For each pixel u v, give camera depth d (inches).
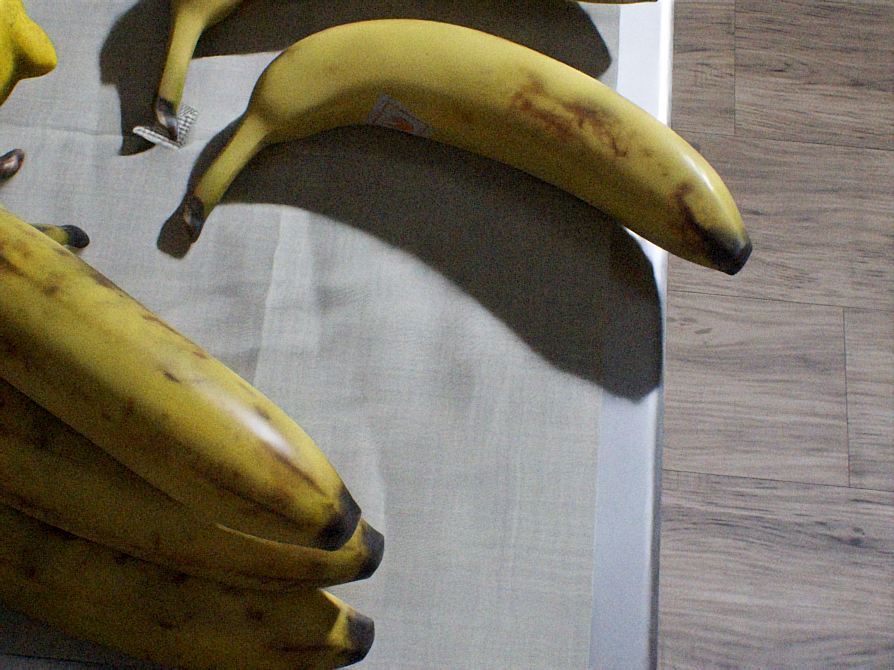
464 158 22.98
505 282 22.05
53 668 19.36
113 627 18.33
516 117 21.75
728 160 66.44
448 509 20.44
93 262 21.97
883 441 60.62
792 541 58.59
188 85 23.43
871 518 59.13
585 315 21.85
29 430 17.55
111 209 22.39
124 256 22.04
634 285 22.16
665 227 21.12
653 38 24.21
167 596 18.27
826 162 66.57
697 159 21.28
